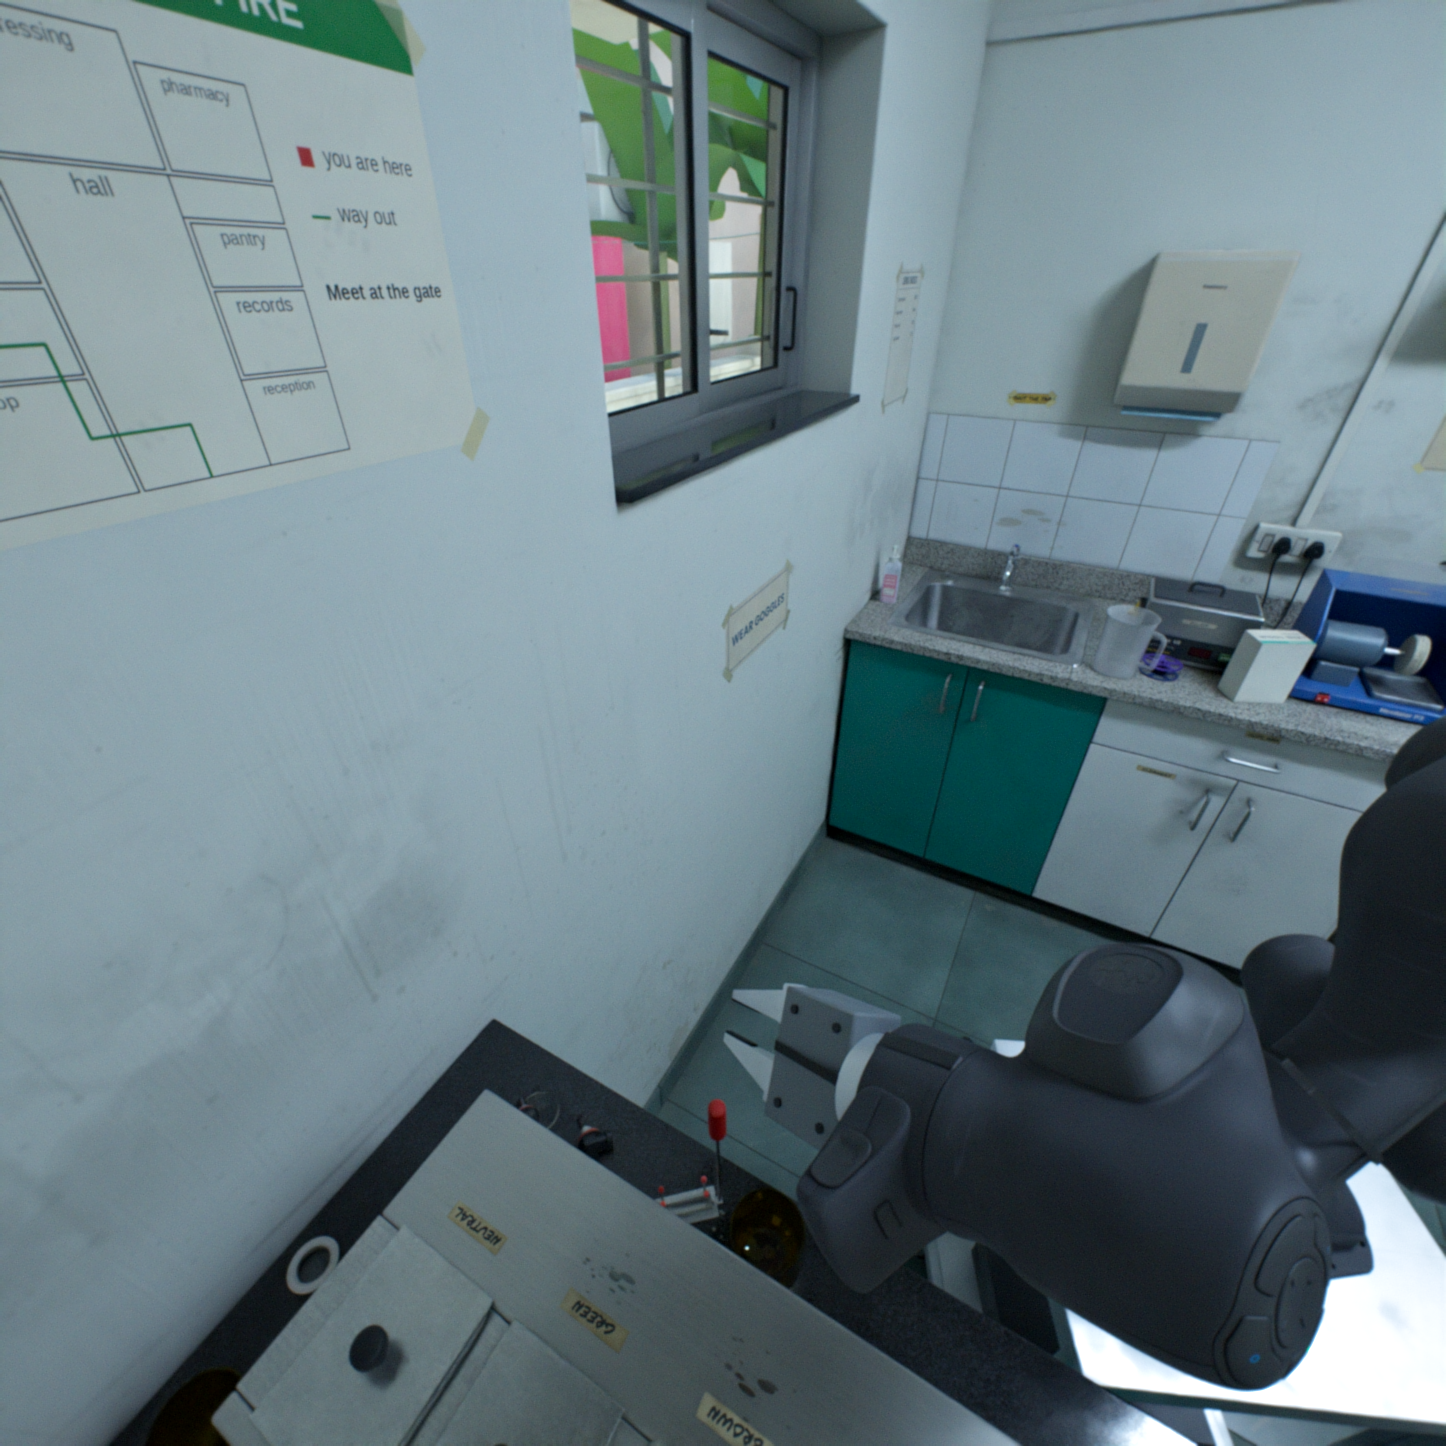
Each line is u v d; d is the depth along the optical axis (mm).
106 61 376
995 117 1715
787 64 1204
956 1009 1932
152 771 495
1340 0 1376
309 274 494
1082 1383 642
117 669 459
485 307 632
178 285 430
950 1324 679
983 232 1842
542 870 970
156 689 483
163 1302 625
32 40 351
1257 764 1635
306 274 492
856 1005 426
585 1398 494
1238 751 1641
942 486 2220
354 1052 748
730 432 1166
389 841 708
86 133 377
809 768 2081
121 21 377
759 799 1740
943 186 1672
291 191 470
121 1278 583
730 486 1143
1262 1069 304
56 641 427
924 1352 661
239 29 422
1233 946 1908
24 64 351
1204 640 1716
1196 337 1644
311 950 661
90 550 429
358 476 570
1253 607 1675
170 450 451
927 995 1970
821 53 1240
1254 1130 272
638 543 954
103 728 462
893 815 2273
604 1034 1309
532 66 606
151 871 513
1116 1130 278
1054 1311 791
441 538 660
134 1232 582
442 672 708
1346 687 1620
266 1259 719
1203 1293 233
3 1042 461
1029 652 1842
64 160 373
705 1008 1830
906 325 1716
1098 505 2031
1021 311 1889
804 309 1463
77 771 456
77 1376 573
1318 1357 726
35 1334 533
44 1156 503
